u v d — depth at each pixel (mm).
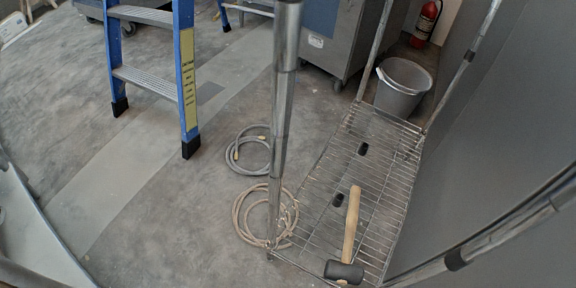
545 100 329
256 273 859
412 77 1289
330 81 1508
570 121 246
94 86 1440
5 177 736
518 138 396
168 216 968
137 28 1909
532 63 403
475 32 963
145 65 1566
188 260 870
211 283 827
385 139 1254
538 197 278
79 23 2081
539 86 359
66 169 1061
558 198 162
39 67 1617
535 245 243
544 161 291
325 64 1275
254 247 916
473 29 1013
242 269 865
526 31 454
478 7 1009
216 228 952
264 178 1094
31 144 1140
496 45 658
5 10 2214
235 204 1007
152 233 920
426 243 651
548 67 335
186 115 1010
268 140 1217
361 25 1039
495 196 410
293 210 1012
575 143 225
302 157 1167
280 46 231
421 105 1434
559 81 292
